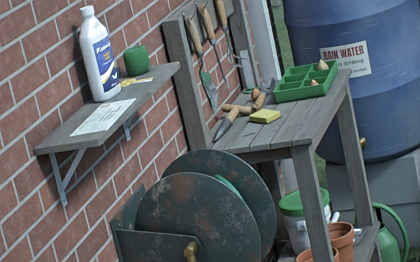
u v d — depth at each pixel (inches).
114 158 123.75
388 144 175.48
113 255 120.63
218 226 117.90
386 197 180.44
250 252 117.78
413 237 181.19
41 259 106.07
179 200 118.74
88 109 115.80
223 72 161.32
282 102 154.69
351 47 171.35
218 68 159.50
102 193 119.92
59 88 113.57
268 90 161.95
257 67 176.82
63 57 115.20
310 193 140.25
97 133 106.00
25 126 106.22
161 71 123.42
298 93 153.45
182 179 117.89
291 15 176.90
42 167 108.35
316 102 150.89
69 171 110.15
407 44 173.55
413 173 177.59
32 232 105.10
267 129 145.23
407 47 173.59
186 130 143.53
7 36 105.07
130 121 126.88
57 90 113.12
